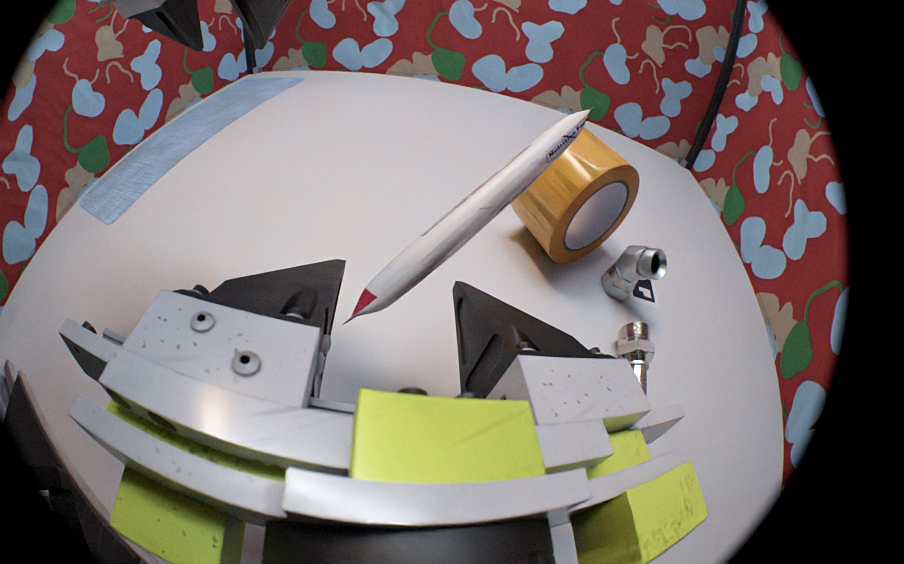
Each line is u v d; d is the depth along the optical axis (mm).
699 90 385
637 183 225
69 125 243
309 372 56
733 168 347
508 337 92
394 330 226
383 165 365
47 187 233
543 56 500
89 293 208
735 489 101
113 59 276
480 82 588
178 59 434
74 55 183
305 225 291
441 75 600
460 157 389
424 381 201
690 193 432
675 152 516
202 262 252
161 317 53
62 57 158
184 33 125
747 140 291
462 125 458
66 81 194
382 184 339
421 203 321
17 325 144
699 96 394
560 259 268
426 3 483
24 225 193
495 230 303
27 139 156
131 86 350
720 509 95
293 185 332
